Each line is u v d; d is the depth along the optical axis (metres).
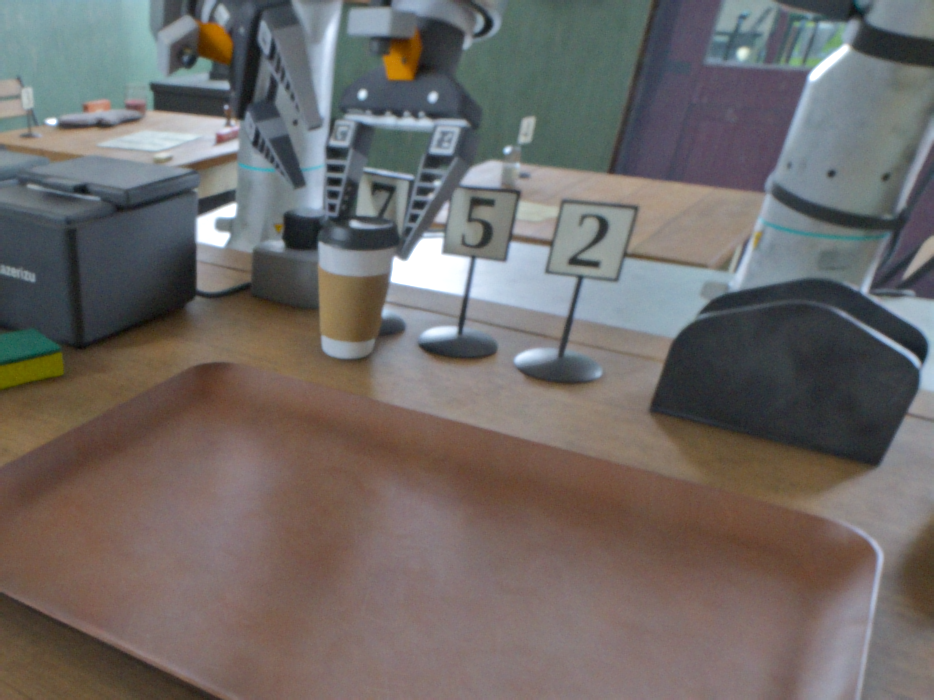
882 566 0.502
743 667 0.425
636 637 0.444
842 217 0.899
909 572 0.497
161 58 0.778
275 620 0.456
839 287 0.618
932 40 0.804
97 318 0.769
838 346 0.579
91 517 0.540
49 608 0.461
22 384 0.718
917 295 3.374
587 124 3.557
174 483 0.574
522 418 0.662
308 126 0.721
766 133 3.434
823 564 0.491
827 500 0.562
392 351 0.774
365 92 0.703
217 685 0.415
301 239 0.859
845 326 0.572
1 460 0.610
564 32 3.460
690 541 0.516
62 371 0.731
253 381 0.686
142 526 0.531
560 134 3.632
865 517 0.545
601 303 1.119
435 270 1.237
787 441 0.623
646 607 0.464
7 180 0.895
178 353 0.772
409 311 0.860
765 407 0.622
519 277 1.210
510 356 0.764
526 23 3.525
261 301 0.886
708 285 1.056
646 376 0.727
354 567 0.495
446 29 0.663
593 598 0.471
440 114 0.670
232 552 0.508
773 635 0.445
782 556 0.503
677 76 3.516
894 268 1.824
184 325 0.830
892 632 0.453
